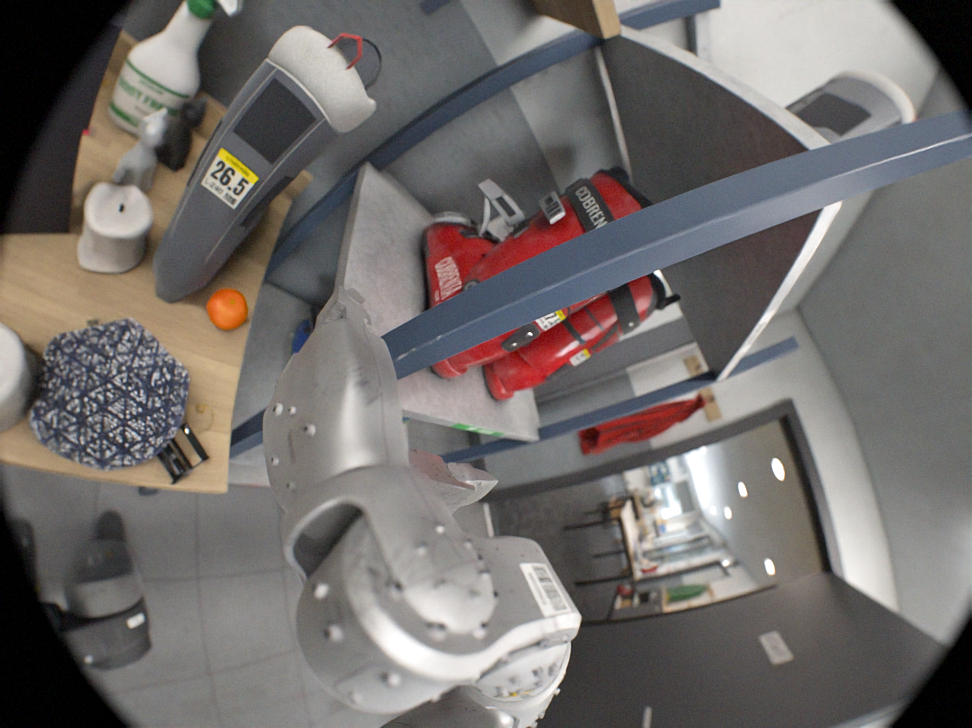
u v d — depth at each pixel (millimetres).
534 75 375
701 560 5386
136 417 153
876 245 696
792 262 197
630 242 164
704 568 5108
